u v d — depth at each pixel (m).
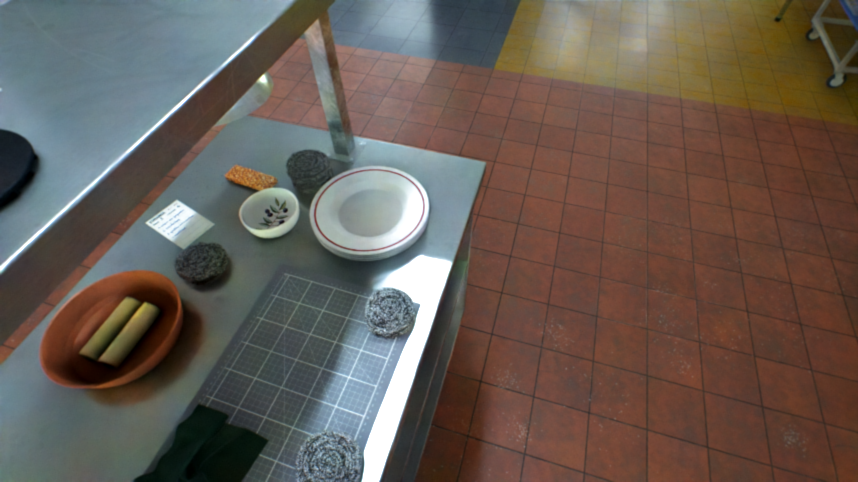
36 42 0.437
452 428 1.522
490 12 3.421
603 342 1.716
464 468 1.445
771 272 1.912
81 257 0.316
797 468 1.438
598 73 2.883
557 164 2.346
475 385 1.614
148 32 0.448
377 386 0.717
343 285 0.837
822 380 1.617
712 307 1.808
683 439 1.495
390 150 1.080
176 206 0.968
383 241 0.856
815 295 1.840
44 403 0.706
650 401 1.575
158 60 0.415
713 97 2.710
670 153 2.394
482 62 2.975
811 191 2.211
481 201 2.183
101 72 0.403
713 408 1.558
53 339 0.735
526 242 2.023
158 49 0.427
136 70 0.405
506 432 1.513
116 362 0.722
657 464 1.448
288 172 0.972
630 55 3.018
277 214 0.943
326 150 1.082
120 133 0.348
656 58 2.992
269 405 0.699
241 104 0.576
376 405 0.698
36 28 0.455
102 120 0.359
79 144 0.340
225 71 0.412
